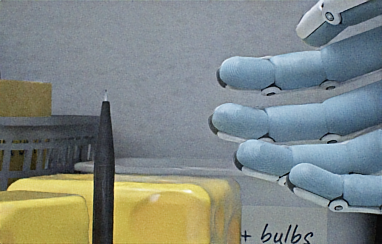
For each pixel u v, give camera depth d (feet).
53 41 2.933
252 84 1.444
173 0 2.853
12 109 2.444
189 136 2.847
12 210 1.364
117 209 1.762
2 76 2.969
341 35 2.750
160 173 2.267
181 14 2.848
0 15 2.969
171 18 2.855
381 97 1.431
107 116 1.596
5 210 1.359
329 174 1.352
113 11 2.892
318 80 1.480
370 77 2.734
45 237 1.412
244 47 2.810
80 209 1.465
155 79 2.867
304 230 2.234
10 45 2.963
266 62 1.463
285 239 2.243
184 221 1.737
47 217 1.415
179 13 2.850
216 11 2.826
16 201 1.378
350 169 1.421
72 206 1.454
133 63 2.881
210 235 1.761
